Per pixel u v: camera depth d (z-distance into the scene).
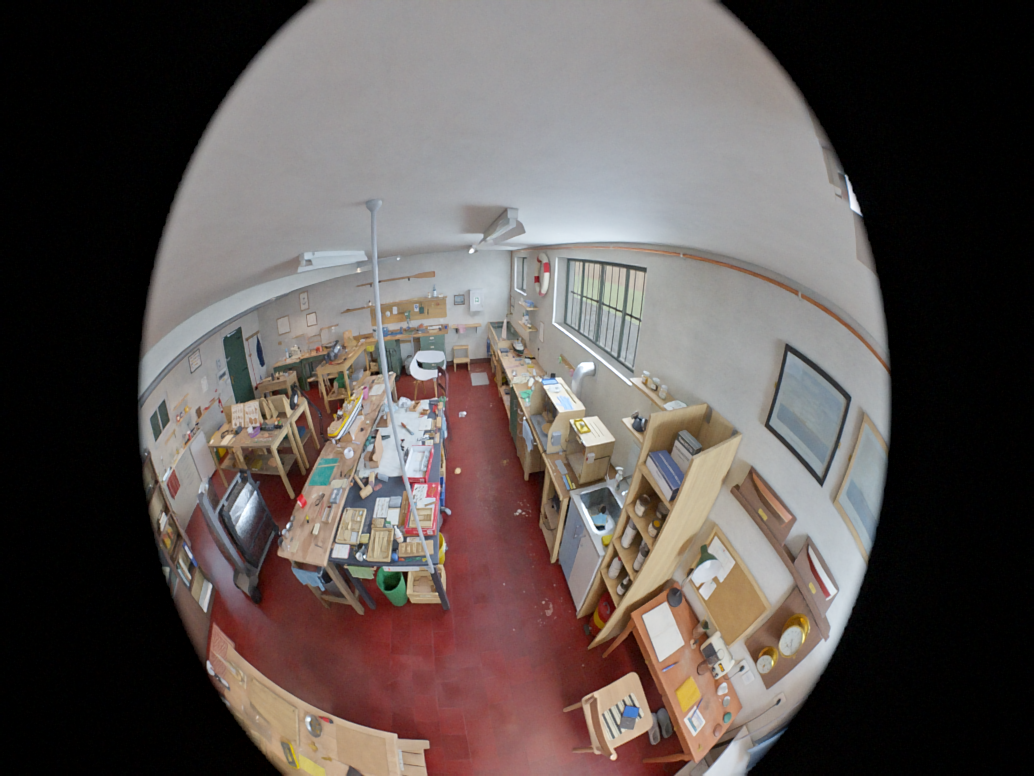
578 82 0.174
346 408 2.347
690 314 1.138
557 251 2.962
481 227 1.660
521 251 4.563
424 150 0.368
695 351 1.135
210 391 2.073
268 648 0.715
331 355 3.909
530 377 3.569
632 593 1.096
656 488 0.925
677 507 0.813
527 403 2.912
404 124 0.252
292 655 0.856
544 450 2.278
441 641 1.519
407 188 0.589
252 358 3.869
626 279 1.930
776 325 0.575
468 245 3.662
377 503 1.706
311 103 0.098
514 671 1.371
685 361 1.223
